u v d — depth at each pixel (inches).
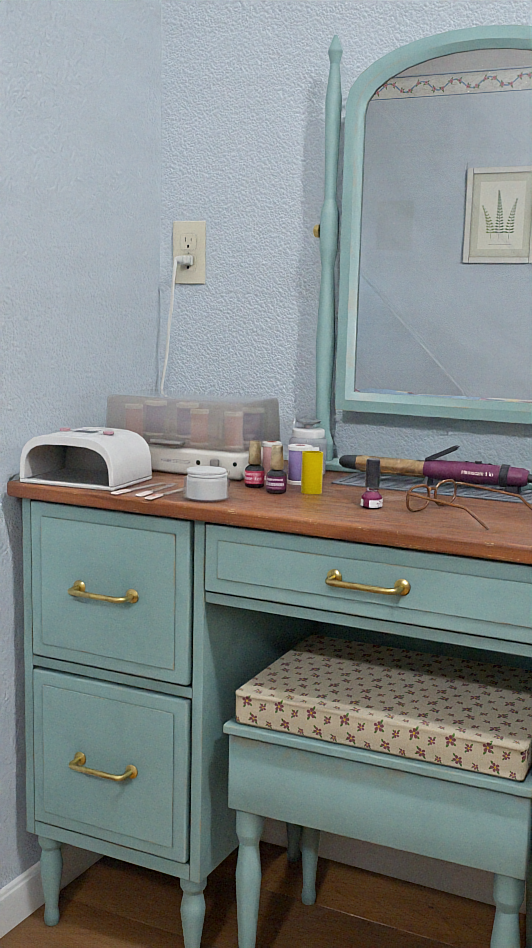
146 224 76.45
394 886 75.61
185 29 74.93
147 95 75.01
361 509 58.28
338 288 72.62
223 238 75.97
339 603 55.96
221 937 69.16
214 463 66.48
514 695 60.72
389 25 68.48
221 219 75.82
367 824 58.12
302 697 59.58
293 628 72.06
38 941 68.33
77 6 67.11
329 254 69.66
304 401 74.99
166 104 76.45
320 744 58.13
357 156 67.82
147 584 61.18
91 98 69.27
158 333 79.31
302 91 71.74
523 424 68.32
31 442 63.30
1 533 65.34
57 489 62.62
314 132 71.77
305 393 74.86
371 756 56.90
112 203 72.46
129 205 74.30
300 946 68.41
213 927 70.22
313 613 57.23
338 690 60.78
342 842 78.27
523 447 68.54
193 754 61.92
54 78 65.74
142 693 62.64
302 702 58.85
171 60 75.77
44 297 66.86
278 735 59.17
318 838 72.25
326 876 76.67
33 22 63.53
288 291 74.31
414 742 56.13
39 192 65.47
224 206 75.57
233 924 70.60
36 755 67.00
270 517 56.49
